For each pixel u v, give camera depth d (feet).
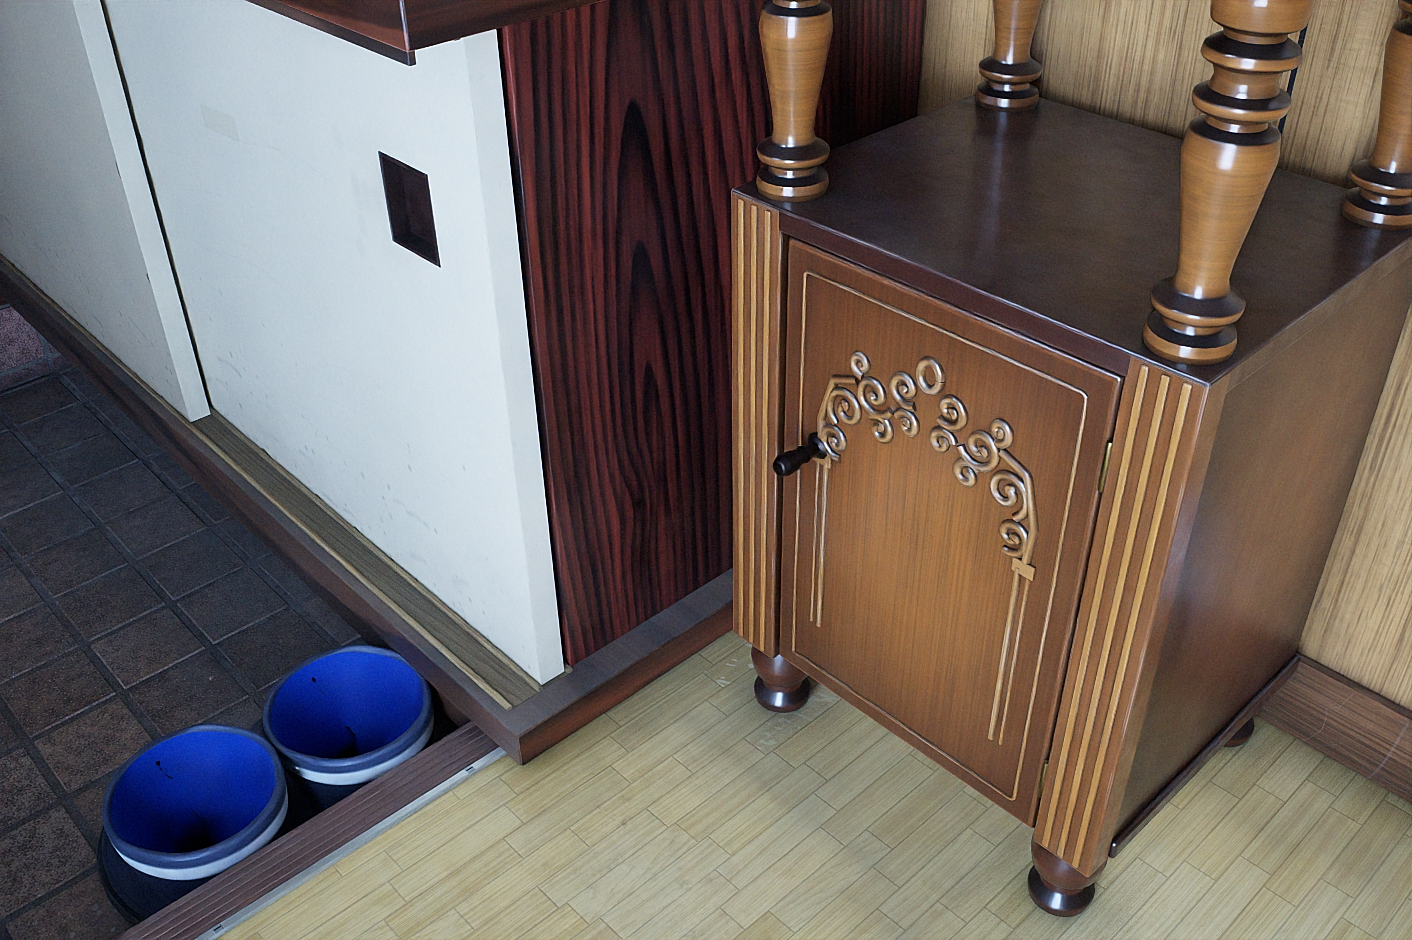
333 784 3.316
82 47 3.665
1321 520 2.830
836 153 2.795
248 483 4.091
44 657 4.682
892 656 2.906
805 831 3.104
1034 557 2.456
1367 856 3.013
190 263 4.016
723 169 3.014
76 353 4.956
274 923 2.906
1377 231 2.455
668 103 2.810
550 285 2.795
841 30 3.094
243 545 5.207
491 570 3.277
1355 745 3.184
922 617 2.773
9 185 4.911
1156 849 3.043
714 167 2.991
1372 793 3.167
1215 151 1.870
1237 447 2.240
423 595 3.638
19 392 6.195
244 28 3.056
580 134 2.678
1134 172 2.696
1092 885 2.905
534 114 2.576
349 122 2.857
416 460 3.342
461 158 2.570
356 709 3.714
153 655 4.685
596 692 3.347
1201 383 2.021
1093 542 2.321
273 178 3.284
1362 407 2.688
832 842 3.076
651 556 3.437
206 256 3.883
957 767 2.897
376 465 3.557
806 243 2.572
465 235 2.683
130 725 4.403
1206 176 1.895
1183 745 2.808
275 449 4.136
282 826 3.208
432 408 3.142
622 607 3.442
